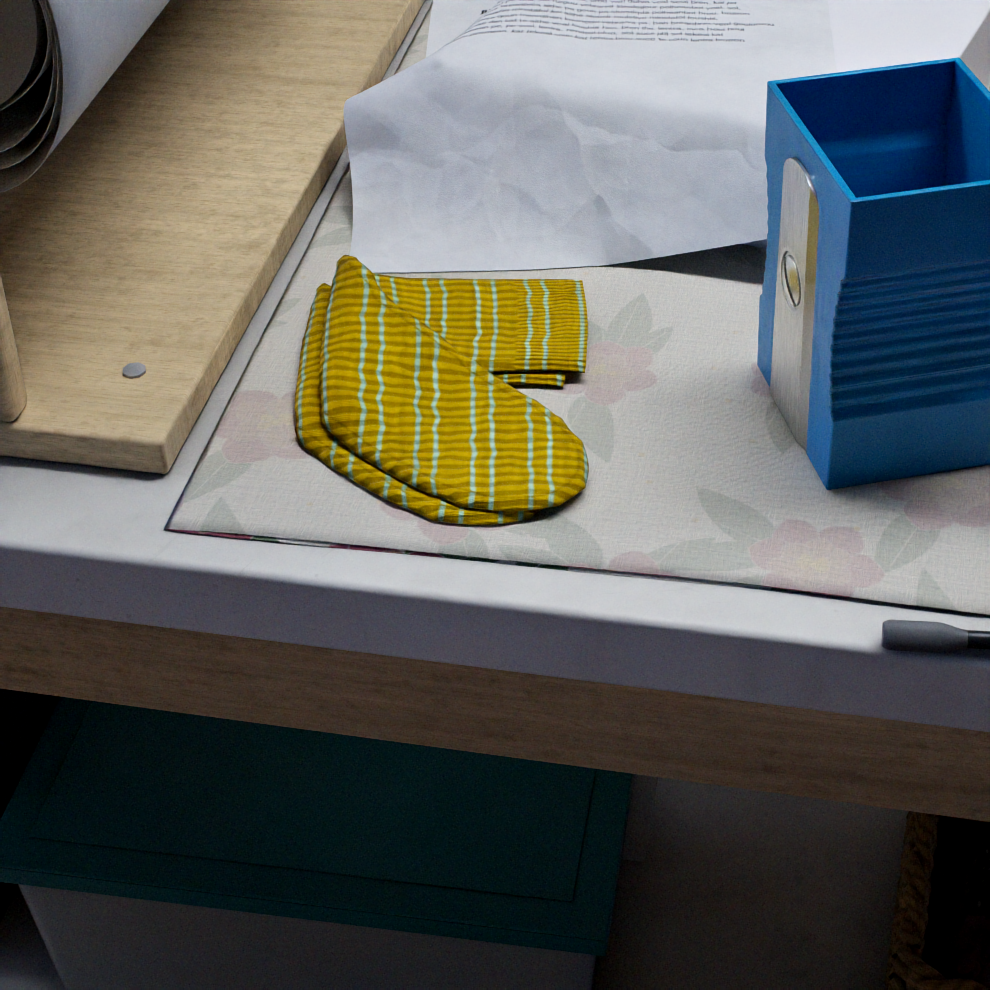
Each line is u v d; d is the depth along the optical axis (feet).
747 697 2.120
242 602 2.190
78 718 4.525
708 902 4.762
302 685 2.641
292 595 2.167
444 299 2.521
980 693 2.047
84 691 2.741
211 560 2.179
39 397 2.344
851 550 2.155
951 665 2.031
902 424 2.197
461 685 2.578
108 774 4.380
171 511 2.249
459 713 2.611
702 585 2.124
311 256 2.665
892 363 2.159
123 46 2.411
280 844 4.206
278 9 3.168
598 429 2.340
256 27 3.118
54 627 2.672
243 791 4.329
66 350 2.421
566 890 4.087
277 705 2.676
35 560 2.217
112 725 4.499
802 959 4.622
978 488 2.233
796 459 2.284
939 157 2.284
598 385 2.410
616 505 2.227
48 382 2.368
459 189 2.683
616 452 2.304
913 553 2.148
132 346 2.424
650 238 2.602
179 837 4.229
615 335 2.494
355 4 3.175
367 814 4.266
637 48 2.715
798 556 2.149
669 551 2.162
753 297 2.554
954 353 2.169
